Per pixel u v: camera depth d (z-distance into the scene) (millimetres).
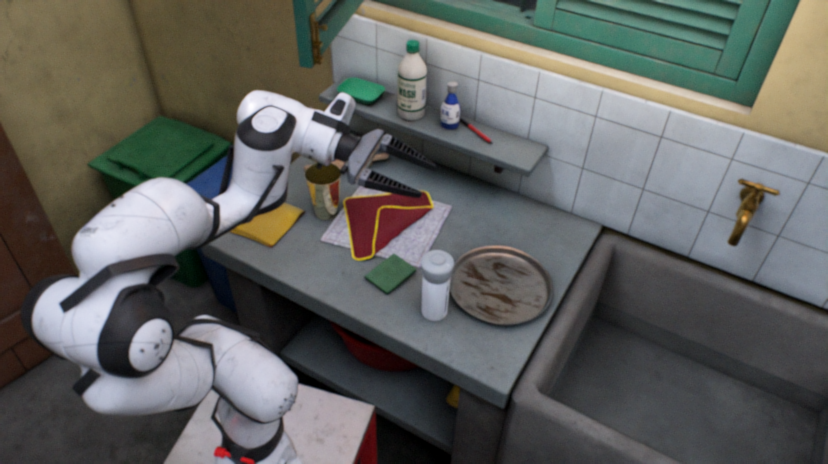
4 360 2101
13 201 1873
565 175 1633
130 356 807
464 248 1598
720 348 1631
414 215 1658
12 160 1815
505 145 1603
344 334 1764
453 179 1792
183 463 1378
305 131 1125
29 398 2130
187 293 2465
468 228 1650
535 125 1591
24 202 1900
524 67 1512
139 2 2149
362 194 1735
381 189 1118
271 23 1884
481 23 1555
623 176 1545
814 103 1243
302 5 1247
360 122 1910
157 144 2256
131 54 2265
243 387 1084
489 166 1748
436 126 1659
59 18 1988
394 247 1591
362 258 1562
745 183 1327
